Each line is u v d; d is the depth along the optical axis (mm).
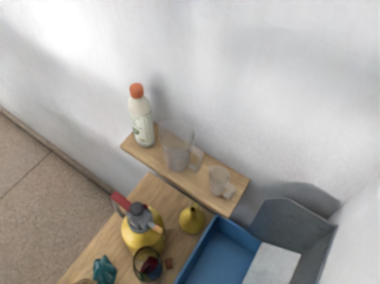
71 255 1654
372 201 473
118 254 947
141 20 610
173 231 991
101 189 1883
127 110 936
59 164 1979
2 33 1131
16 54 1196
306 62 453
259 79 530
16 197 1842
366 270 369
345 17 377
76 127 1384
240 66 536
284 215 666
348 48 401
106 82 891
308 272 599
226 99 619
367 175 533
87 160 1690
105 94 952
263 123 602
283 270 744
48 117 1561
